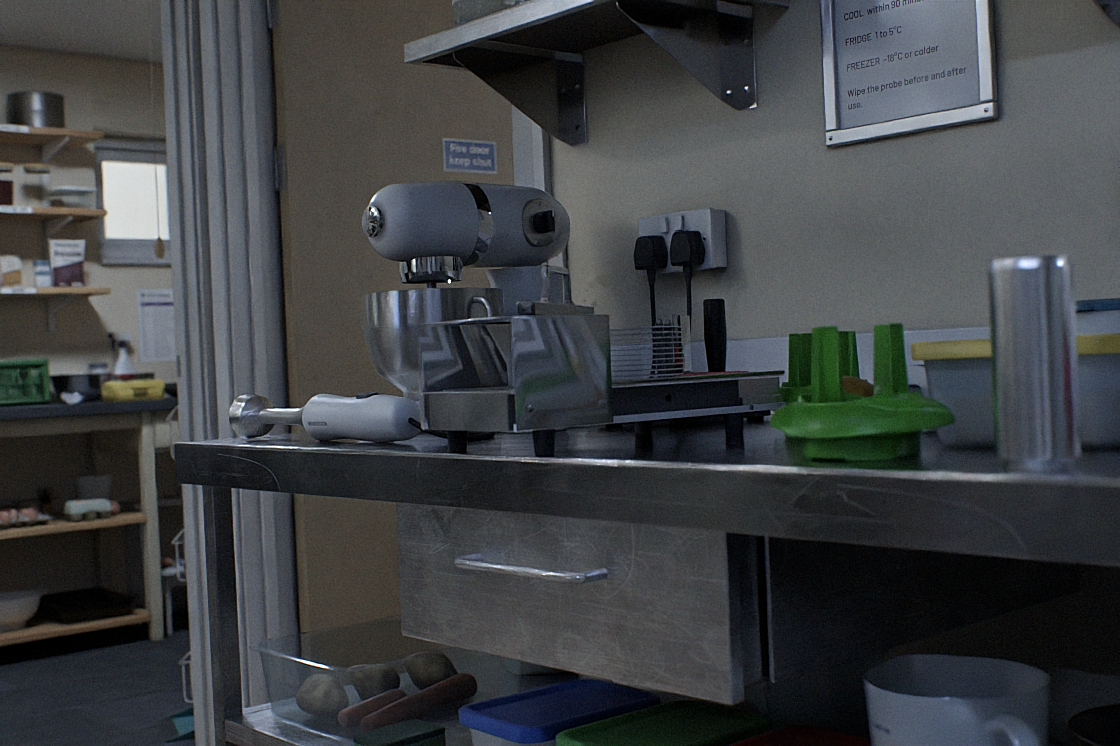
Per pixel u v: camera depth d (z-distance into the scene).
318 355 3.139
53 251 5.258
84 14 4.911
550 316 1.298
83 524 4.948
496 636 1.353
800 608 1.189
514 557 1.327
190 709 3.952
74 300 5.465
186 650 4.917
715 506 1.112
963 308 1.672
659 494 1.159
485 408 1.310
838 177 1.804
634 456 1.228
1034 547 0.901
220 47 3.046
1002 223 1.628
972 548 0.936
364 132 3.224
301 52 3.124
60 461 5.415
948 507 0.949
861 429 1.060
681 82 2.007
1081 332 1.432
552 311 1.349
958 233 1.673
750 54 1.902
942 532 0.953
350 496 1.519
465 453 1.368
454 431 1.401
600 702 1.503
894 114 1.728
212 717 3.132
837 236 1.809
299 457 1.598
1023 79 1.599
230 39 3.062
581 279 2.187
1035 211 1.595
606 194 2.136
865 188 1.772
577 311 1.440
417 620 1.454
